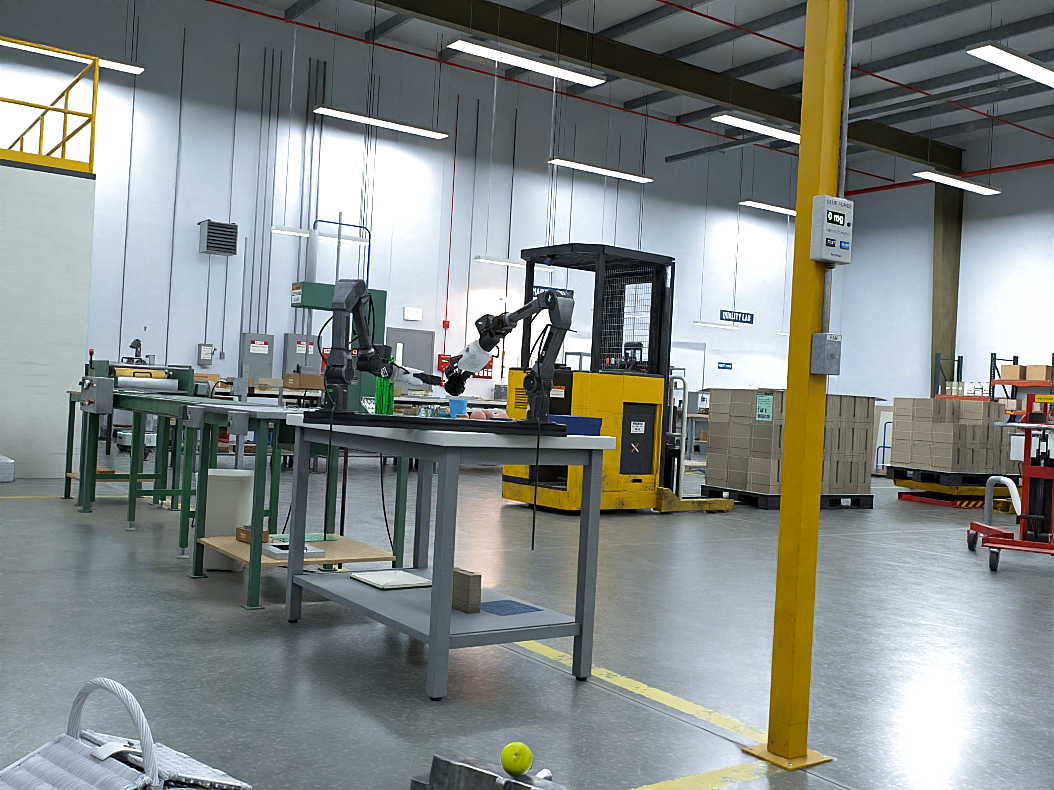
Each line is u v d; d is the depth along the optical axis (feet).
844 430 35.567
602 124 70.837
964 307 76.556
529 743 9.709
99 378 22.719
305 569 18.233
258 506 14.827
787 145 78.818
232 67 56.237
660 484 30.989
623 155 71.963
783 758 9.600
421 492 15.153
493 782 7.752
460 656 12.784
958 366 76.389
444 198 63.955
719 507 31.894
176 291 54.861
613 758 9.426
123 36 52.999
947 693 12.300
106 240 52.798
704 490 36.446
